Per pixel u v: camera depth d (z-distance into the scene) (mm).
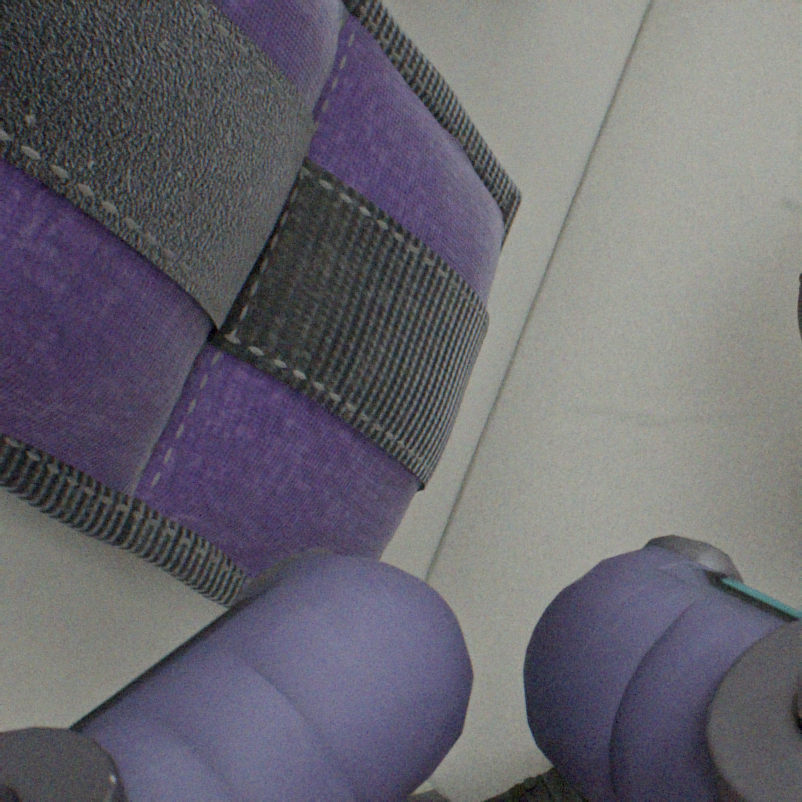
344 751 57
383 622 59
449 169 303
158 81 215
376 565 61
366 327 280
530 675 67
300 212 268
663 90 456
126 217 215
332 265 273
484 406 430
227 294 243
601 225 444
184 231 225
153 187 217
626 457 417
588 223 446
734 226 434
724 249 432
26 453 226
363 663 58
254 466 268
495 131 403
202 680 56
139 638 316
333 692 57
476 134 324
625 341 429
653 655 63
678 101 453
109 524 245
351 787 57
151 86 214
